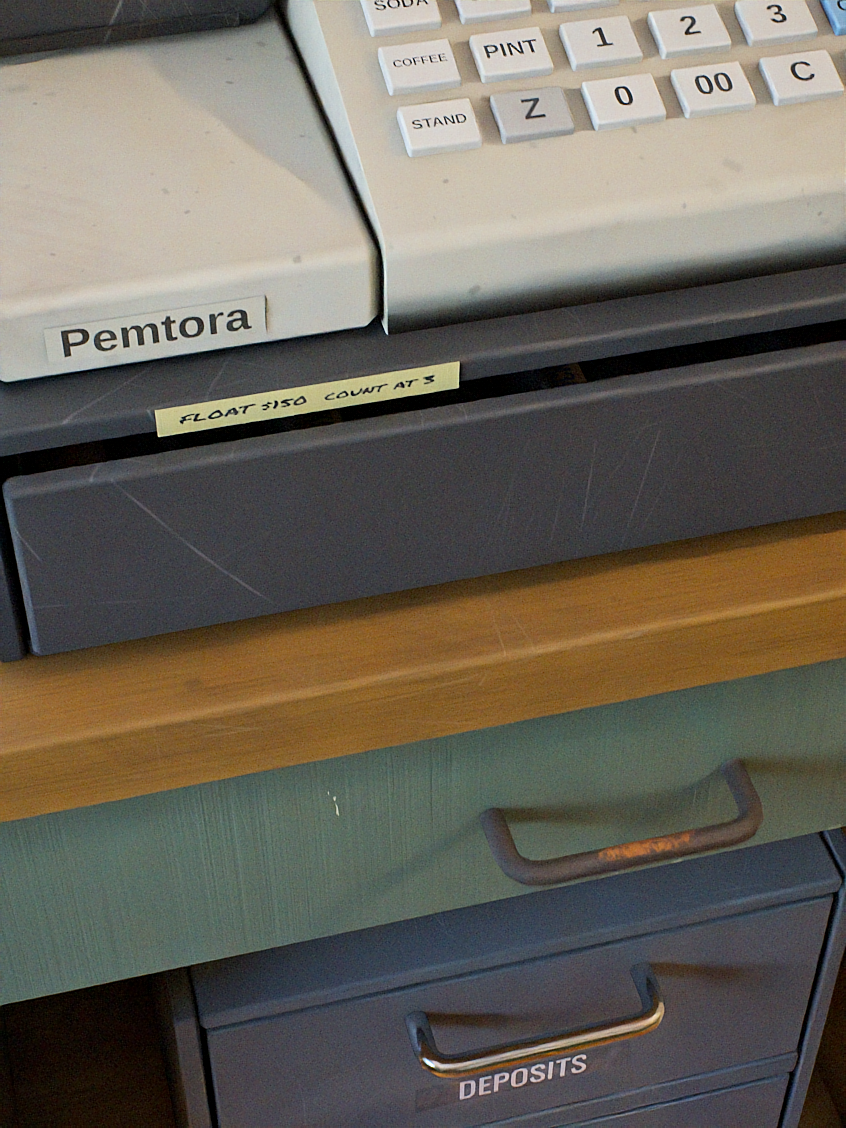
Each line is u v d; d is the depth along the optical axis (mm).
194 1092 1016
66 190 664
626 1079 1118
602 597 728
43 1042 1514
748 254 681
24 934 766
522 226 651
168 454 644
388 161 659
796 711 793
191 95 705
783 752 810
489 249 652
